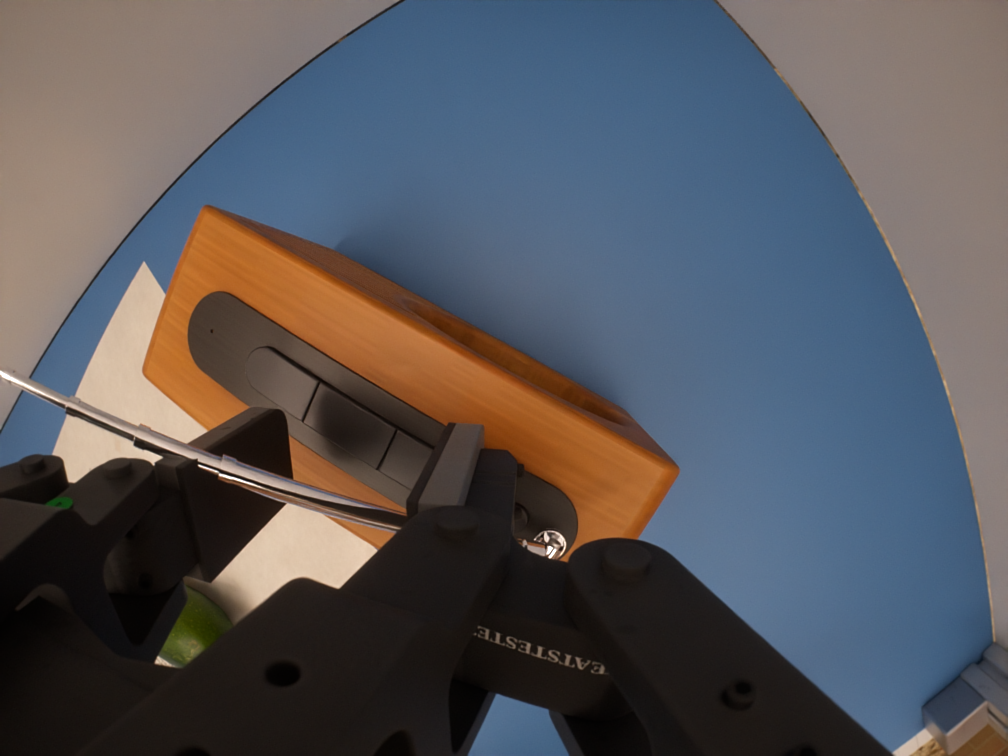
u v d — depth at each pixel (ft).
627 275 0.679
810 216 0.647
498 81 0.672
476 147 0.683
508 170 0.682
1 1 0.217
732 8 0.607
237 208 0.721
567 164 0.674
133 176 0.629
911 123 0.435
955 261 0.492
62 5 0.279
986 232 0.405
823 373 0.663
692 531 0.698
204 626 0.652
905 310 0.640
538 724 0.746
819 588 0.686
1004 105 0.279
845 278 0.648
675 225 0.668
